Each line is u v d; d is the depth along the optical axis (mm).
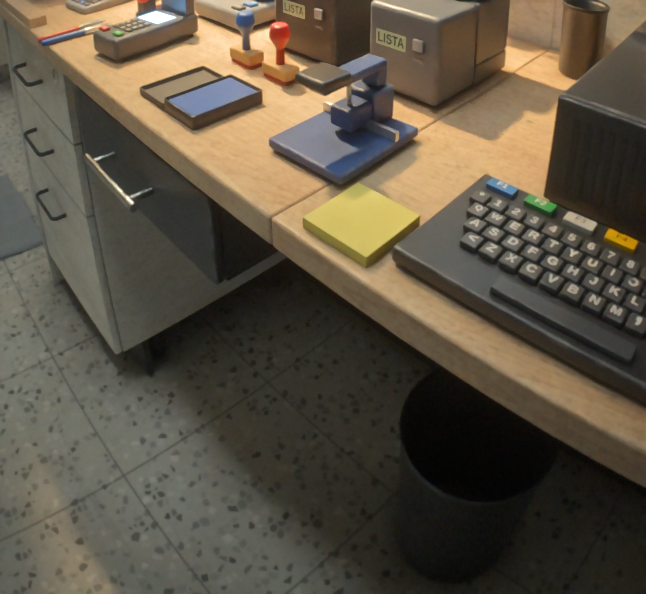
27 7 1139
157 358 1315
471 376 373
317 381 1259
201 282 1321
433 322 398
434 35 685
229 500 974
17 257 1631
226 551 870
